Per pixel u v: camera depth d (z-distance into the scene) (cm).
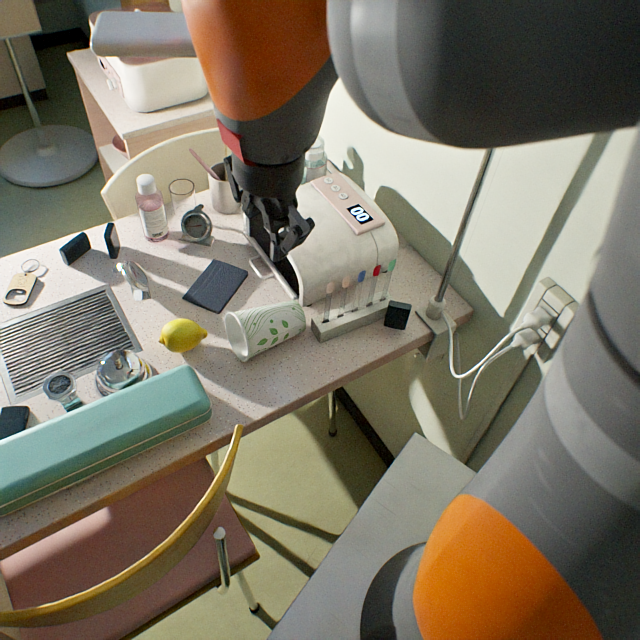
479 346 102.5
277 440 162.6
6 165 226.2
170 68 138.3
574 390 29.7
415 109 29.5
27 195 220.3
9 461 72.4
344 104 110.3
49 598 93.8
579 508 31.7
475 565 38.0
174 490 106.0
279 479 155.5
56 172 225.0
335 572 79.9
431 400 125.1
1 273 98.8
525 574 35.2
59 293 96.8
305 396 87.3
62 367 94.5
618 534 30.6
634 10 23.8
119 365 83.4
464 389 112.1
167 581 96.4
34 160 227.7
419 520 85.0
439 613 41.1
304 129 50.6
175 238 106.3
